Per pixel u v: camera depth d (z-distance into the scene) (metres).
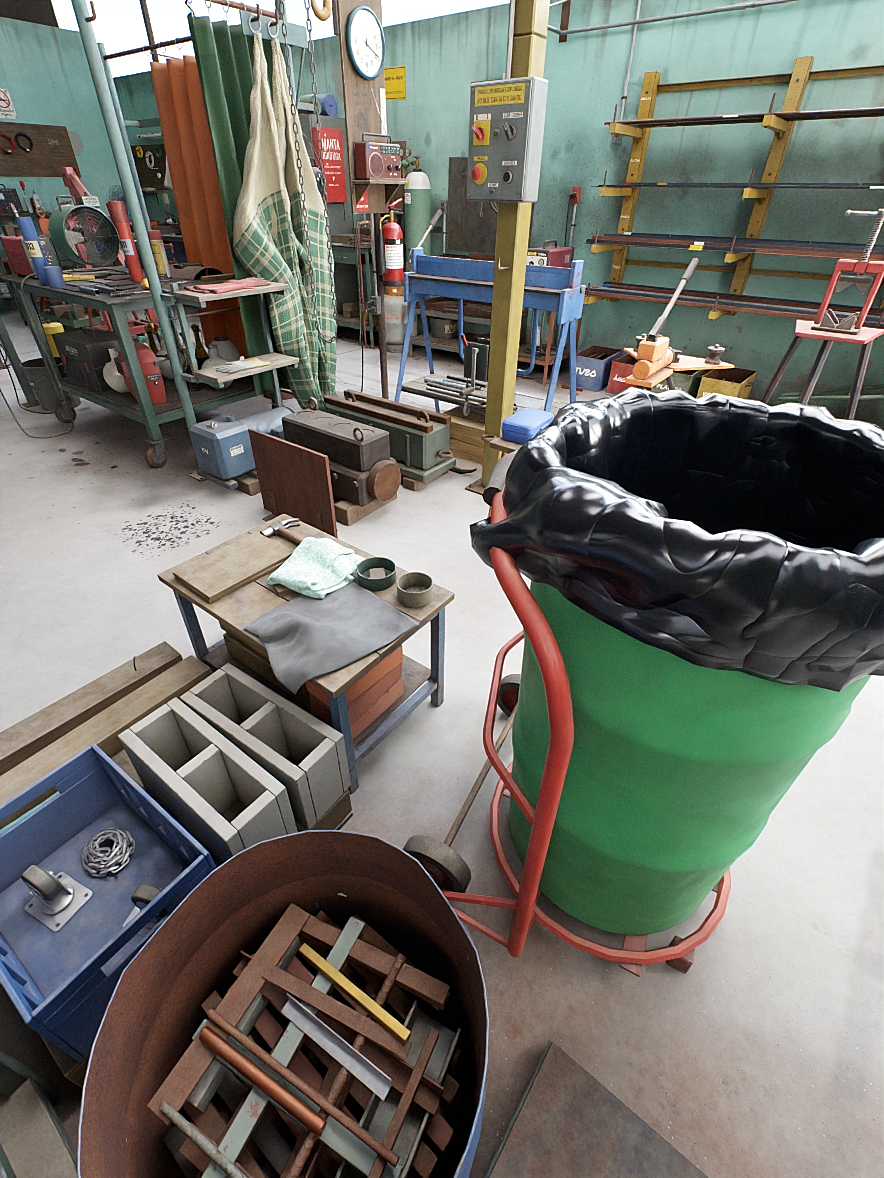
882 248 3.058
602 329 4.447
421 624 1.331
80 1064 0.879
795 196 3.371
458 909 1.179
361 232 5.306
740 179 3.492
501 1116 0.916
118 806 1.229
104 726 1.333
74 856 1.136
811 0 2.968
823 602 0.510
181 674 1.477
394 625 1.296
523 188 1.934
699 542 0.533
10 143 6.220
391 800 1.388
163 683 1.450
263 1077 0.680
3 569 2.207
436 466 2.800
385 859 0.824
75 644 1.850
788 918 1.170
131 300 2.530
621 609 0.615
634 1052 0.986
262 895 0.867
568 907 1.087
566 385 4.271
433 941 0.882
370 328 5.190
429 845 1.134
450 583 2.154
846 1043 0.999
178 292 2.369
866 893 1.213
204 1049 0.717
